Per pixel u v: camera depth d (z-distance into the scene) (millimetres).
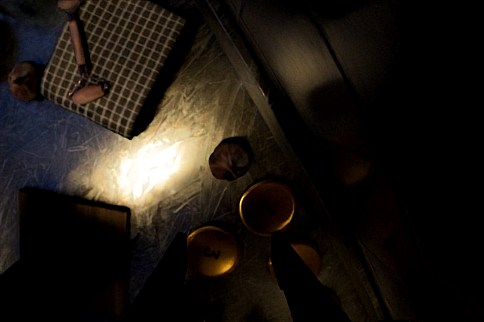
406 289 258
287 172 446
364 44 124
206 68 408
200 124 421
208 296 468
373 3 100
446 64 84
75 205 402
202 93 414
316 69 193
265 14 218
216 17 315
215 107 419
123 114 342
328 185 353
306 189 421
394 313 364
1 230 410
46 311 263
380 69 124
